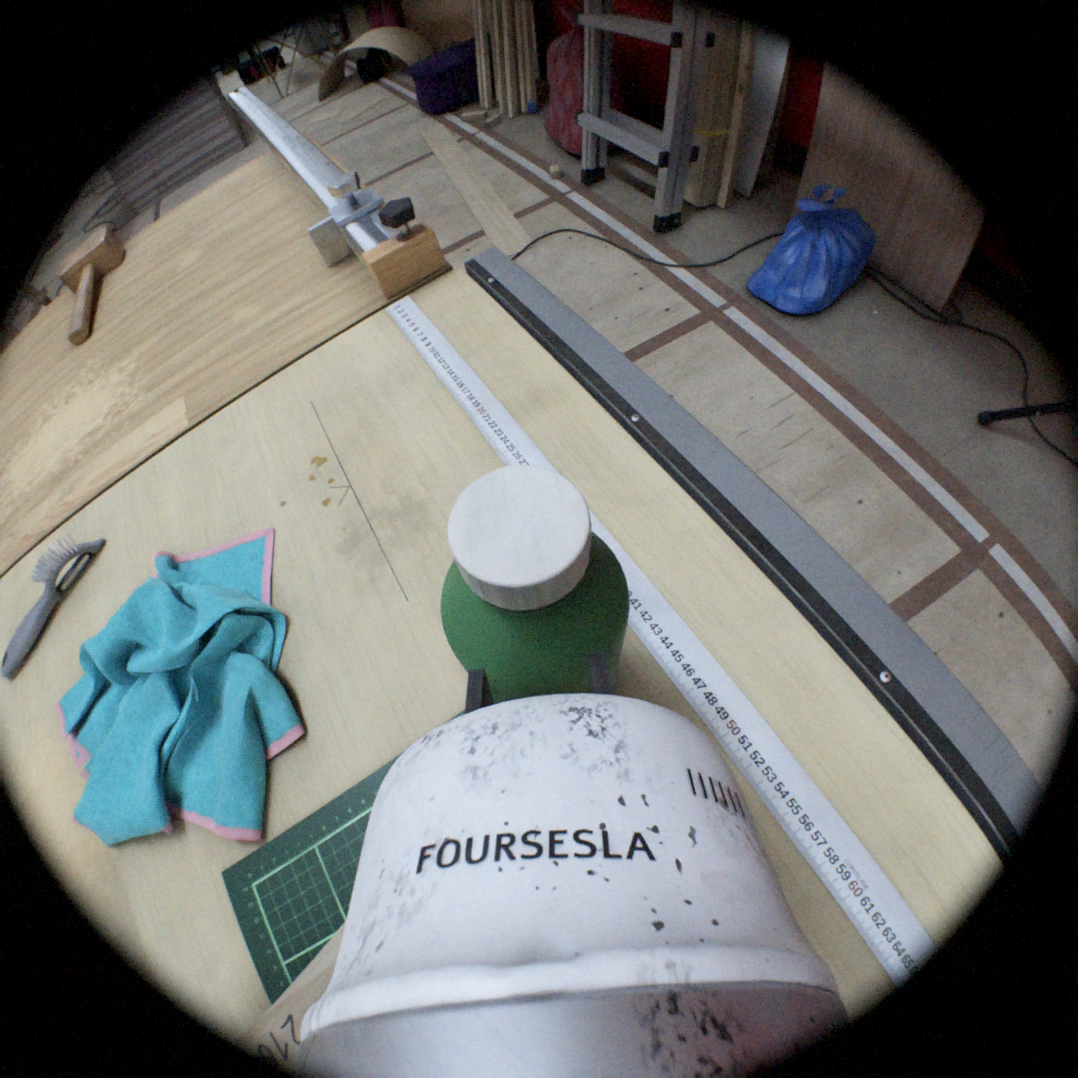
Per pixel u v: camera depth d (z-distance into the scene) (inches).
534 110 88.18
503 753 3.27
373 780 11.62
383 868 2.94
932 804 9.02
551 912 2.31
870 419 44.46
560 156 78.09
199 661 12.88
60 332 28.52
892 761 9.58
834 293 50.36
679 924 2.22
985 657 33.60
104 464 19.94
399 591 13.91
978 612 35.11
